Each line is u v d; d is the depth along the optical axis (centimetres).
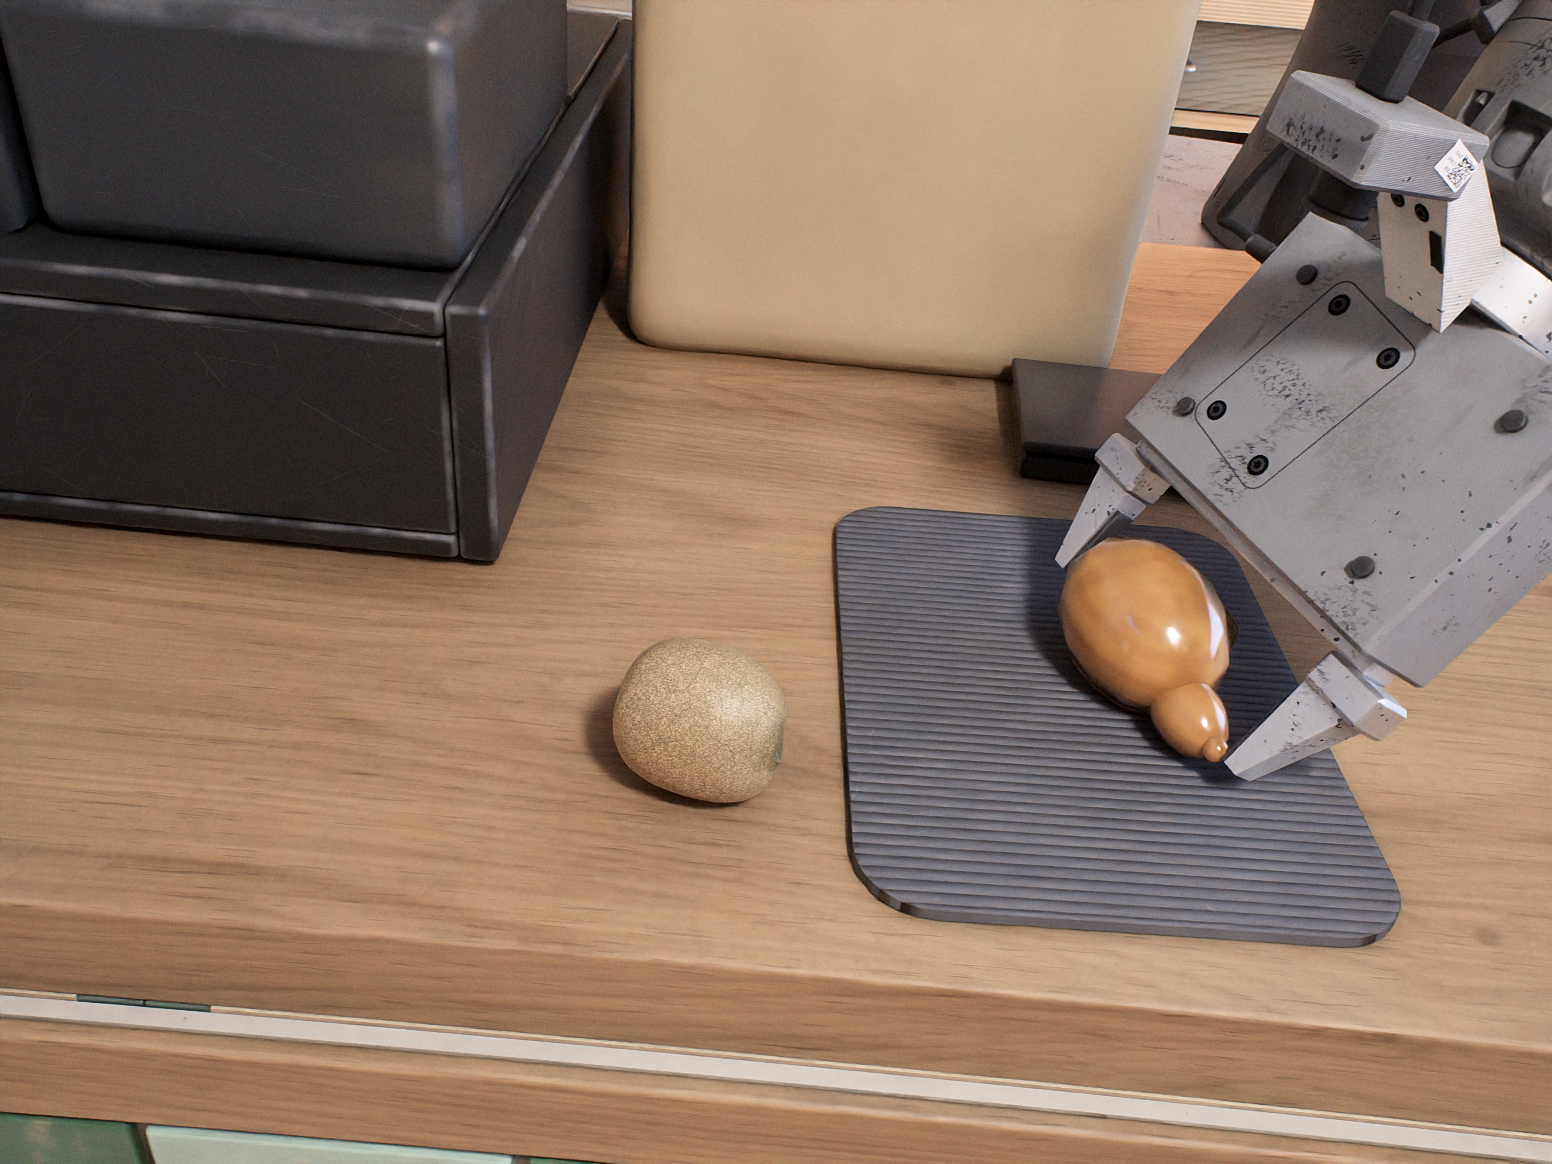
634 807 38.5
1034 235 59.0
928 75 55.4
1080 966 35.2
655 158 57.6
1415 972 36.1
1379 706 36.6
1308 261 41.3
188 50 39.5
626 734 37.1
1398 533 36.5
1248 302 42.4
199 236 42.8
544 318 51.3
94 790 37.4
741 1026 35.6
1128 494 45.2
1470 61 88.5
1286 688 45.0
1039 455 55.4
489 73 44.1
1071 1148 35.7
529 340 48.8
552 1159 37.7
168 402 44.0
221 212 42.3
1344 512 37.8
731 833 38.0
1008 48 54.7
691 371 61.5
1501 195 35.5
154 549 46.8
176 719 40.0
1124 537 44.6
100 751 38.6
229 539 47.7
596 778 39.4
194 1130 37.7
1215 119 168.6
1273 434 40.2
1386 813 41.1
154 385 43.6
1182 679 41.1
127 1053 35.3
